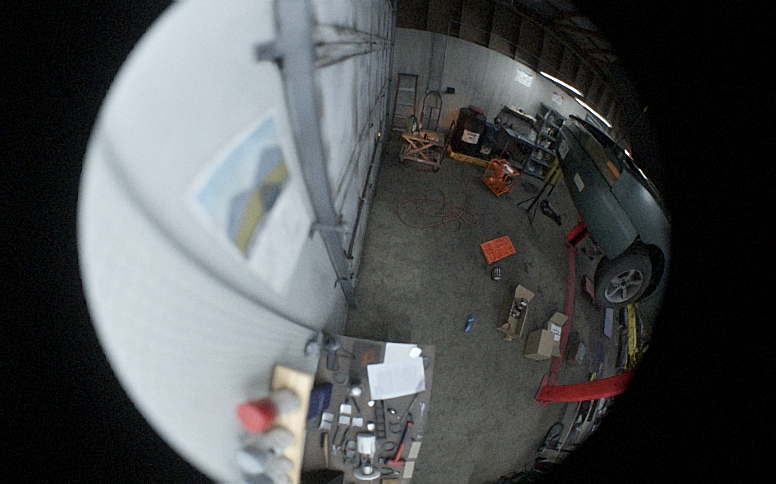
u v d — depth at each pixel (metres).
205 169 0.193
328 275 1.002
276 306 0.458
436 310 1.893
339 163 0.843
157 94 0.063
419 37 2.160
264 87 0.268
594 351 1.024
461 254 2.306
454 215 2.669
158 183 0.112
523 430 0.739
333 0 0.287
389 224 2.551
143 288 0.078
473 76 2.544
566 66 1.359
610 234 0.466
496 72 2.299
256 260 0.361
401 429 0.591
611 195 0.421
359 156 1.238
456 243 2.403
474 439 0.880
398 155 3.511
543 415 0.769
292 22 0.180
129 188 0.066
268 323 0.372
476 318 1.811
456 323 1.794
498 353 1.525
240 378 0.228
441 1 1.458
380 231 2.482
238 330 0.258
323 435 0.536
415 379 0.781
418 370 0.810
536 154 3.166
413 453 0.471
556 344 1.344
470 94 2.876
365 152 1.547
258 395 0.269
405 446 0.512
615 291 0.477
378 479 0.336
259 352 0.317
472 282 2.077
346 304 1.730
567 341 1.368
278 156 0.394
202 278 0.185
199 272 0.180
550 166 3.146
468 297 1.968
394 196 2.855
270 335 0.376
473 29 1.783
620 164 0.309
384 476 0.355
